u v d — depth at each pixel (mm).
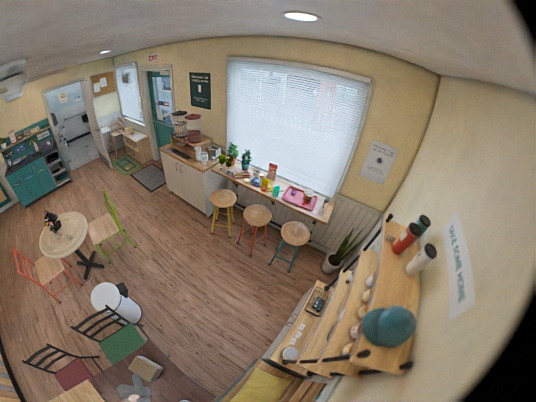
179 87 2664
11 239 1932
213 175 2558
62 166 3347
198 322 1557
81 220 1752
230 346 1332
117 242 2366
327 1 380
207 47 2032
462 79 407
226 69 2013
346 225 1873
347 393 304
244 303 1750
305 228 1888
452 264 301
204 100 2467
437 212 571
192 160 2527
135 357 681
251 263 2193
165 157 2828
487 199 209
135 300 1698
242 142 2319
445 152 620
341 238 1982
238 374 1064
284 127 1873
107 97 3982
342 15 473
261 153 2195
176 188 3044
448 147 590
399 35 424
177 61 2445
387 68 1010
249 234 2585
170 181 3076
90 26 578
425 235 613
